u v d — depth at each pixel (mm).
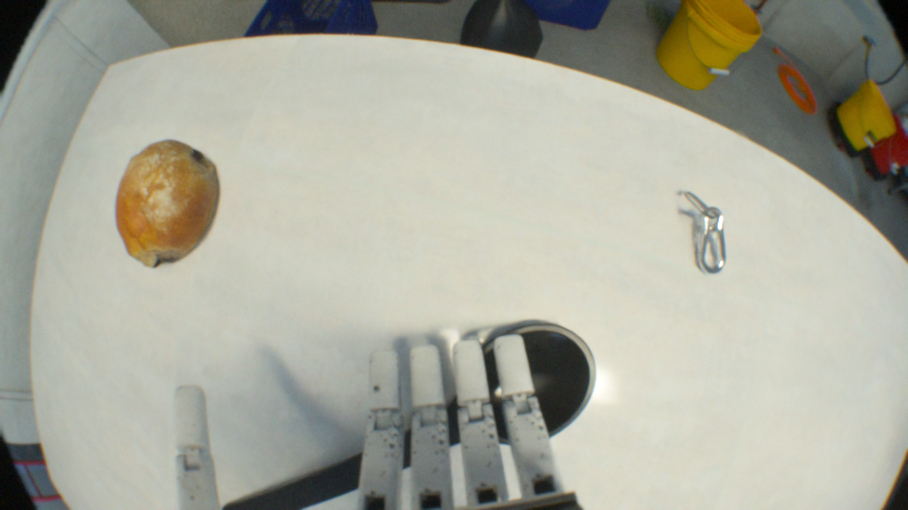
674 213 213
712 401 190
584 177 218
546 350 192
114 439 189
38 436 220
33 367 199
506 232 213
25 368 229
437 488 105
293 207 220
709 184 216
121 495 178
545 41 1066
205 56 253
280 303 209
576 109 227
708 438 185
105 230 225
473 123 226
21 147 174
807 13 775
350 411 197
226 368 202
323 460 191
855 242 204
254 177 225
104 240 223
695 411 190
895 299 189
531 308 205
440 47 239
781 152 985
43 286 218
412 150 224
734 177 217
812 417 180
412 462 116
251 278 212
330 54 242
